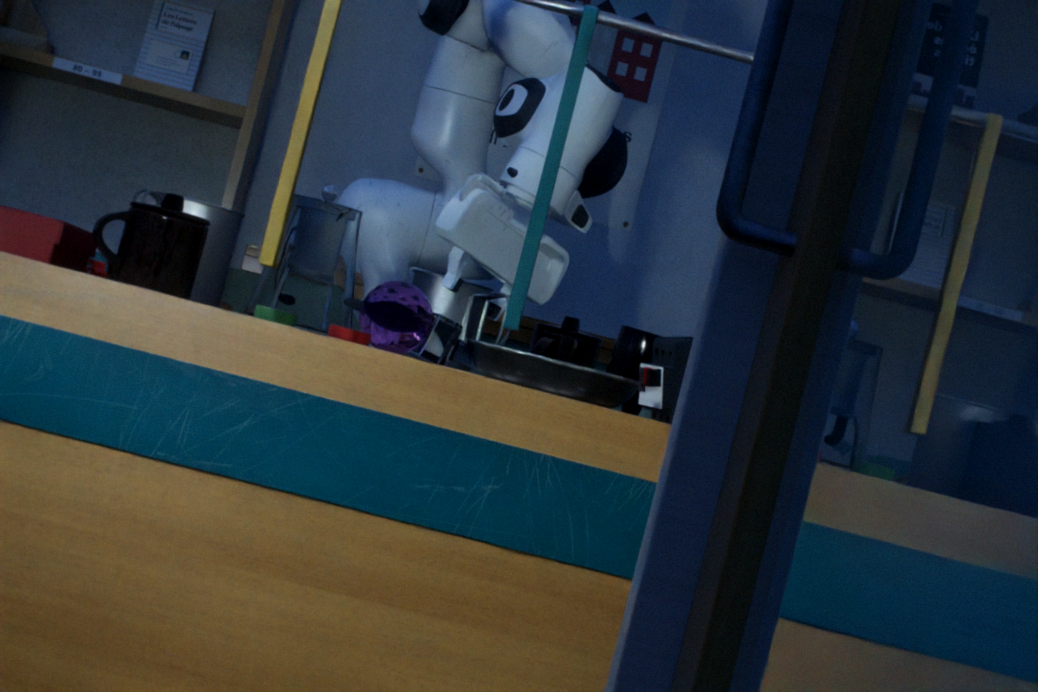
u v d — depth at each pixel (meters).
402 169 4.723
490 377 2.788
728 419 1.445
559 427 2.556
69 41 4.669
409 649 2.544
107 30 4.674
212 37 4.688
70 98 4.669
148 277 2.591
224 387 2.528
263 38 4.694
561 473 2.550
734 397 1.446
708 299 1.459
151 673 2.526
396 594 2.543
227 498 2.533
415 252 3.562
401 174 4.723
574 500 2.551
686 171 4.760
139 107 4.677
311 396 2.533
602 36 4.748
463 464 2.543
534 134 3.064
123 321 2.527
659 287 4.754
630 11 4.752
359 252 3.567
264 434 2.530
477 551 2.549
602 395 2.754
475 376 2.551
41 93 4.665
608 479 2.553
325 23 2.611
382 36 4.723
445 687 2.546
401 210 3.548
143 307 2.529
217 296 2.796
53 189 4.665
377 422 2.538
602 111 3.057
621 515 2.554
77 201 4.668
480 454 2.545
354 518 2.541
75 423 2.517
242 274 4.701
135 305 2.528
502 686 2.550
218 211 2.773
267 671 2.534
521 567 2.552
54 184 4.665
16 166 4.661
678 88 4.761
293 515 2.537
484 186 3.020
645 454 2.562
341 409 2.535
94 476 2.524
